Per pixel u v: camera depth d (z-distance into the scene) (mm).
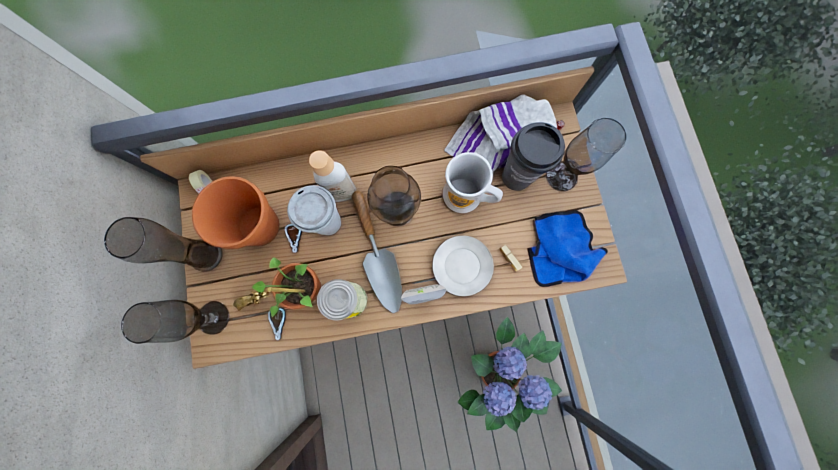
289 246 713
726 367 526
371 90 611
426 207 718
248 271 707
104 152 628
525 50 612
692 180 562
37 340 469
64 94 581
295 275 590
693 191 558
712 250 541
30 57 536
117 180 654
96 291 568
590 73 655
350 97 614
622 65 620
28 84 525
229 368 889
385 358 1358
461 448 1293
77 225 558
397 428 1312
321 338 679
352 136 712
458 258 692
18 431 428
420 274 694
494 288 685
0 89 485
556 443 1286
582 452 1278
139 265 666
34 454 440
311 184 741
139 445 590
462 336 1363
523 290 682
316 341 678
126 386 588
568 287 681
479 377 1338
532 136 576
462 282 683
